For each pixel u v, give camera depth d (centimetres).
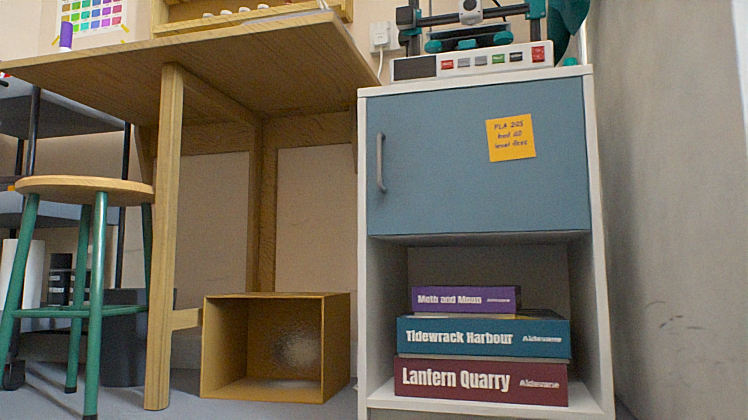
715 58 49.9
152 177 156.5
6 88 126.2
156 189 103.8
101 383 121.0
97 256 95.5
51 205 128.1
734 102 46.2
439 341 88.1
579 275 99.6
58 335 156.6
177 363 144.3
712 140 51.4
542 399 83.1
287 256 141.1
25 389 117.3
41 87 121.5
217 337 115.2
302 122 143.2
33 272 125.0
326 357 105.4
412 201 90.7
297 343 127.0
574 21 106.2
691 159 57.5
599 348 80.0
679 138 61.1
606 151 105.4
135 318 120.3
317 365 125.2
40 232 165.6
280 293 119.6
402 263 122.8
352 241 136.6
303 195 142.2
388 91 94.5
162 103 106.2
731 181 47.5
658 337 73.3
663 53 65.9
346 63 108.5
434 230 89.0
